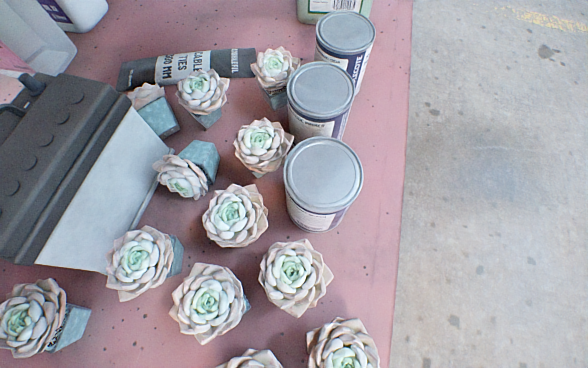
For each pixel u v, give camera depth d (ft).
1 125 1.101
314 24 2.124
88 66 1.975
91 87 1.075
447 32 3.025
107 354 1.205
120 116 1.169
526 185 2.228
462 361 1.711
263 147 1.317
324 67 1.374
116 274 1.068
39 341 0.982
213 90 1.493
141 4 2.273
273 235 1.435
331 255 1.387
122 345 1.222
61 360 1.192
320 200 1.077
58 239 1.016
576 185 2.219
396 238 1.418
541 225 2.081
